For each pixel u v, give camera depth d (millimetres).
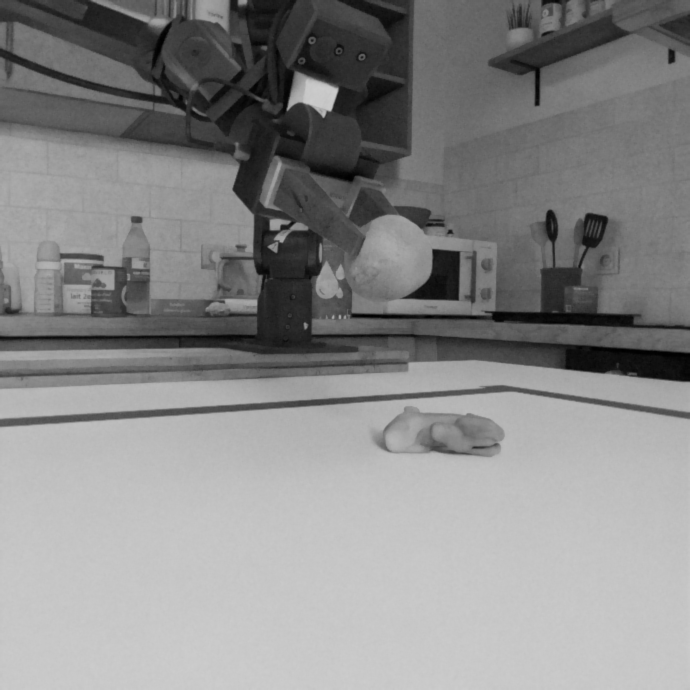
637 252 1890
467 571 210
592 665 153
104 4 509
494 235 2389
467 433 375
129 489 297
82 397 591
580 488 312
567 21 1973
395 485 314
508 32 2149
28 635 161
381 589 195
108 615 174
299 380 770
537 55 2091
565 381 810
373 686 143
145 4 1661
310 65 449
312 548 228
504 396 655
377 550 227
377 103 2271
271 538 237
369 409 554
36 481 305
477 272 2191
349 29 436
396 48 2173
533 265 2231
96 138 1919
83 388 655
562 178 2121
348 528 250
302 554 222
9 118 1757
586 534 246
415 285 397
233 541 233
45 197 1852
